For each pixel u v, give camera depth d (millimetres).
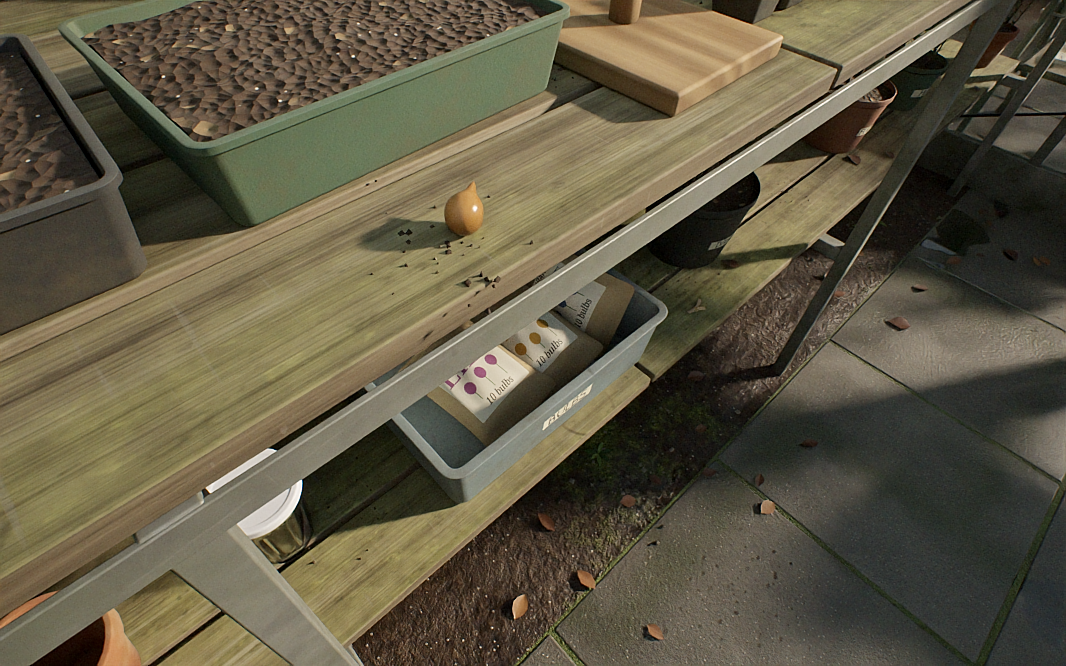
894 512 1027
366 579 590
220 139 235
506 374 697
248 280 254
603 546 974
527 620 894
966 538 999
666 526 1000
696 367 1233
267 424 211
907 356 1268
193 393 214
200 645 546
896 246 1514
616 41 393
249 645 547
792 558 969
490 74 325
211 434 203
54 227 213
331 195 297
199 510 205
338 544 612
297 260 264
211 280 254
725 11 460
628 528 996
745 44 395
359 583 587
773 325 1322
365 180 306
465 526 629
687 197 343
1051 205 1584
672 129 349
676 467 1075
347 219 284
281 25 323
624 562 957
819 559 969
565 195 302
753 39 401
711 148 339
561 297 304
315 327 237
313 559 601
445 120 322
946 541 995
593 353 745
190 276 255
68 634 195
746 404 1175
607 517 1006
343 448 244
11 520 181
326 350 229
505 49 320
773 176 1091
